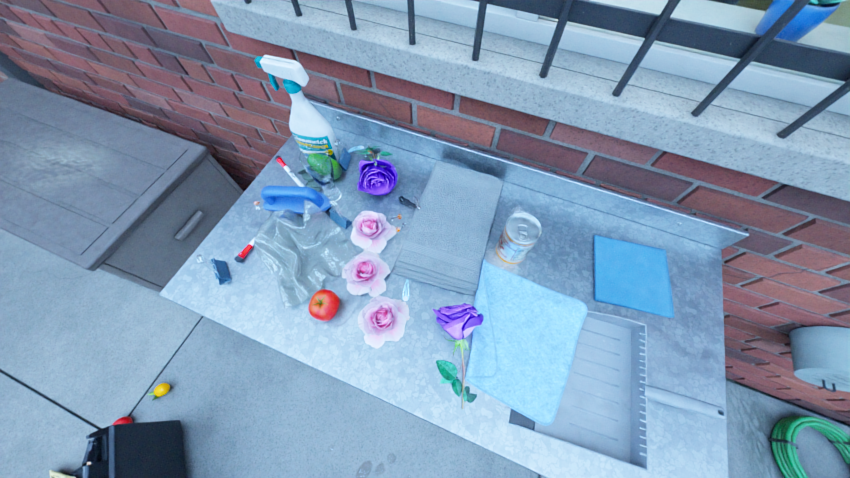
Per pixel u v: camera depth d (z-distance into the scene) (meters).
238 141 1.257
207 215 1.322
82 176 1.123
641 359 0.578
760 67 0.501
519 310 0.653
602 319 0.634
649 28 0.439
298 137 0.758
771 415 1.312
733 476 1.215
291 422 1.291
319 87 0.819
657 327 0.640
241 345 1.430
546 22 0.557
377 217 0.710
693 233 0.715
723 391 0.586
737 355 1.166
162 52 0.963
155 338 1.442
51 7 0.977
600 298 0.660
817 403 1.243
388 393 0.581
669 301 0.657
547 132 0.676
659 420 0.564
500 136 0.725
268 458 1.234
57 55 1.235
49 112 1.272
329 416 1.301
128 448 0.988
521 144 0.721
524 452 0.540
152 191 1.097
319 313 0.601
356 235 0.726
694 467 0.532
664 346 0.623
